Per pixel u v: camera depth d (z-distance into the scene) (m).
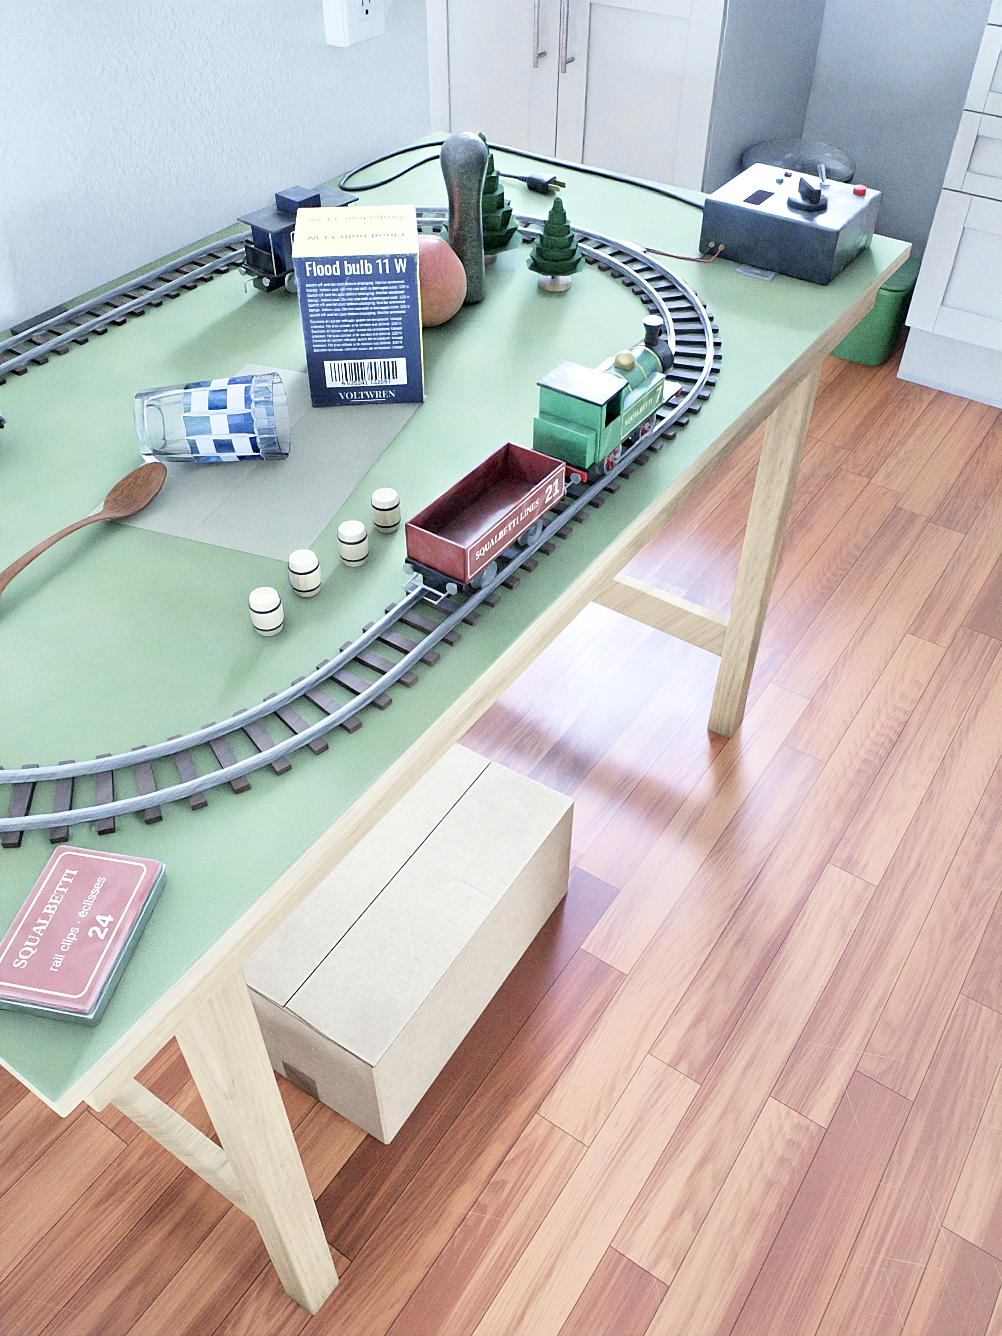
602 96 2.383
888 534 2.002
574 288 1.114
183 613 0.746
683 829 1.509
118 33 1.047
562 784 1.568
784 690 1.707
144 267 1.153
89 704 0.682
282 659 0.712
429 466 0.876
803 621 1.826
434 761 0.742
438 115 2.642
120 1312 1.071
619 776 1.579
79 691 0.691
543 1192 1.157
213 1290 1.086
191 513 0.829
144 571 0.779
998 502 2.076
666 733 1.640
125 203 1.131
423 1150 1.189
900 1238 1.122
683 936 1.385
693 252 1.180
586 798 1.549
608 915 1.408
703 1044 1.279
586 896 1.429
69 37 1.007
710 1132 1.203
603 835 1.502
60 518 0.825
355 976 1.133
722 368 0.994
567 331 1.045
